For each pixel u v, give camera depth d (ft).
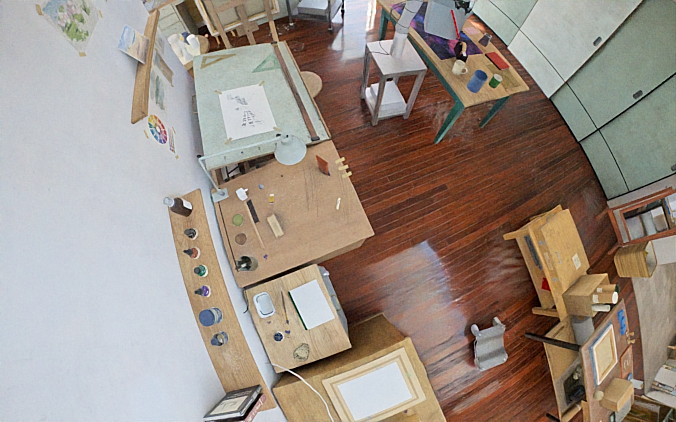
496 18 8.651
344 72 8.222
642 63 3.524
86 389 0.769
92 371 0.897
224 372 2.318
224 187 4.412
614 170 6.361
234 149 3.044
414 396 3.180
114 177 1.896
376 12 9.352
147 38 2.771
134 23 2.573
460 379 5.657
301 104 4.804
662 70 2.924
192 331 2.313
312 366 3.878
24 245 0.718
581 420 4.777
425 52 5.521
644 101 4.090
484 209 6.965
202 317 2.254
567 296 4.780
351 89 8.007
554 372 4.854
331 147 4.642
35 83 0.850
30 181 0.844
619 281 6.255
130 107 2.401
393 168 7.248
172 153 3.375
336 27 8.968
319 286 4.089
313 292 4.047
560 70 6.987
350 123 7.632
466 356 5.840
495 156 7.456
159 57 3.487
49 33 0.892
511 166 7.379
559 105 7.918
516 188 7.172
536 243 5.376
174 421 1.330
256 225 4.235
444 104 7.940
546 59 7.363
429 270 6.492
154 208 2.511
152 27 2.830
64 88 1.215
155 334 1.733
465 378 5.660
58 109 1.155
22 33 0.594
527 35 7.590
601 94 5.719
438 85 8.173
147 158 2.627
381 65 5.398
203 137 4.036
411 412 3.133
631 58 3.842
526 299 6.236
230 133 4.198
